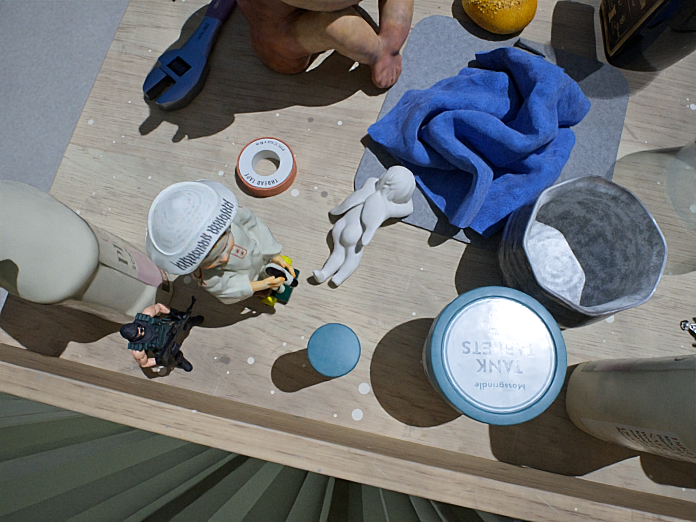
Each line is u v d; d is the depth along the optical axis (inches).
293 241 15.41
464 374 10.74
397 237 15.39
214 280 10.63
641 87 16.77
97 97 16.97
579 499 9.73
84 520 16.56
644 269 12.20
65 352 14.56
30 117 55.47
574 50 17.21
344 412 13.99
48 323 14.81
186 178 16.06
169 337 12.21
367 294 14.91
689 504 12.31
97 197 15.92
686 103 16.58
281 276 11.59
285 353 14.47
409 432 13.82
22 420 23.20
